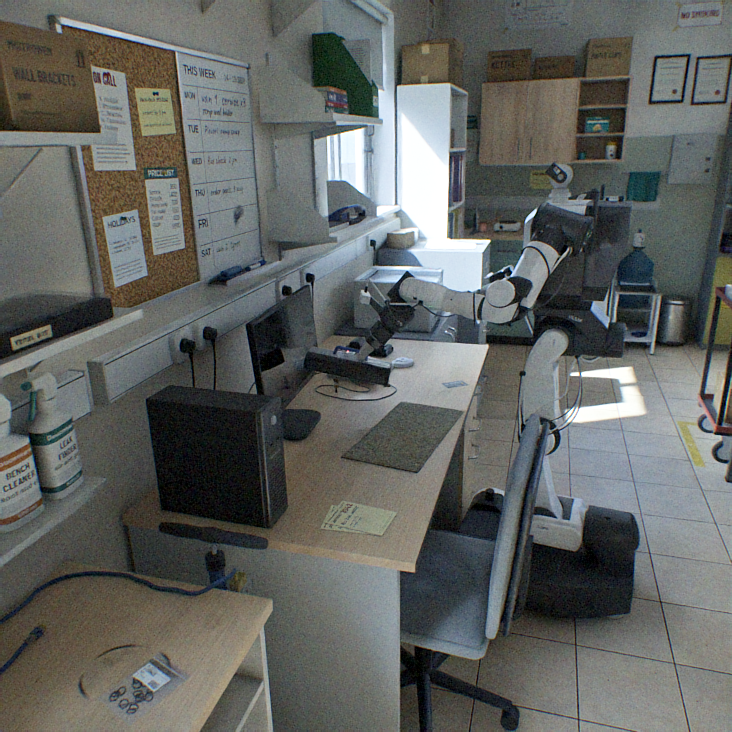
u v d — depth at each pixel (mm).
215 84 1824
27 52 953
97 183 1385
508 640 2145
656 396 4139
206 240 1839
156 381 1671
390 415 2073
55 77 1010
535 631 2181
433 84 3751
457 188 4437
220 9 1842
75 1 1301
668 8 4647
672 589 2370
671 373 4536
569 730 1815
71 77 1043
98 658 1116
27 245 1227
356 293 3007
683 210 5044
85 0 1327
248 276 1971
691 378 4433
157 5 1559
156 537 1543
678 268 5191
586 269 1911
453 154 4579
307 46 2481
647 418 3816
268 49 2158
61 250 1312
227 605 1237
